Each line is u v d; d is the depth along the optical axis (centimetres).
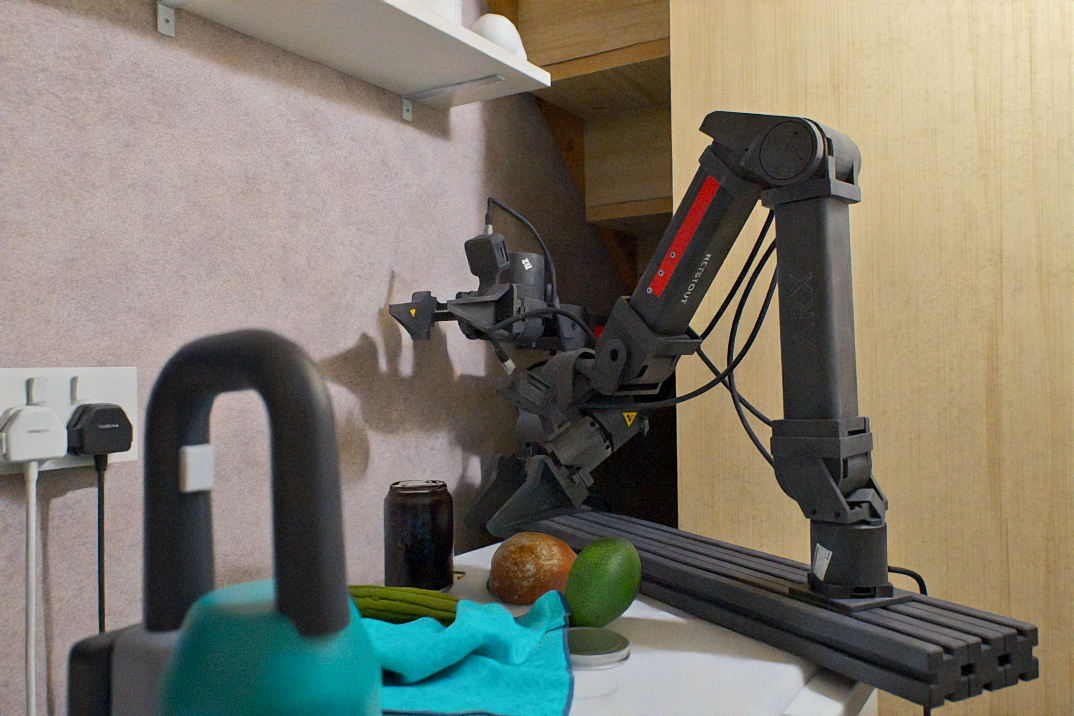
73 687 44.5
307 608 37.8
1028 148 87.2
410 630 68.3
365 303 112.3
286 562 38.1
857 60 95.9
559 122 150.2
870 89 95.1
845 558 70.1
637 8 127.9
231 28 94.8
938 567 91.5
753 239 102.0
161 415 43.5
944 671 59.7
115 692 43.3
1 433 69.4
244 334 40.7
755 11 101.9
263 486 97.7
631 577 76.9
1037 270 86.8
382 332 114.9
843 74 96.6
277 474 38.4
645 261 174.1
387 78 111.8
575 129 154.4
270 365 39.1
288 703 36.5
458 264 129.3
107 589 82.0
